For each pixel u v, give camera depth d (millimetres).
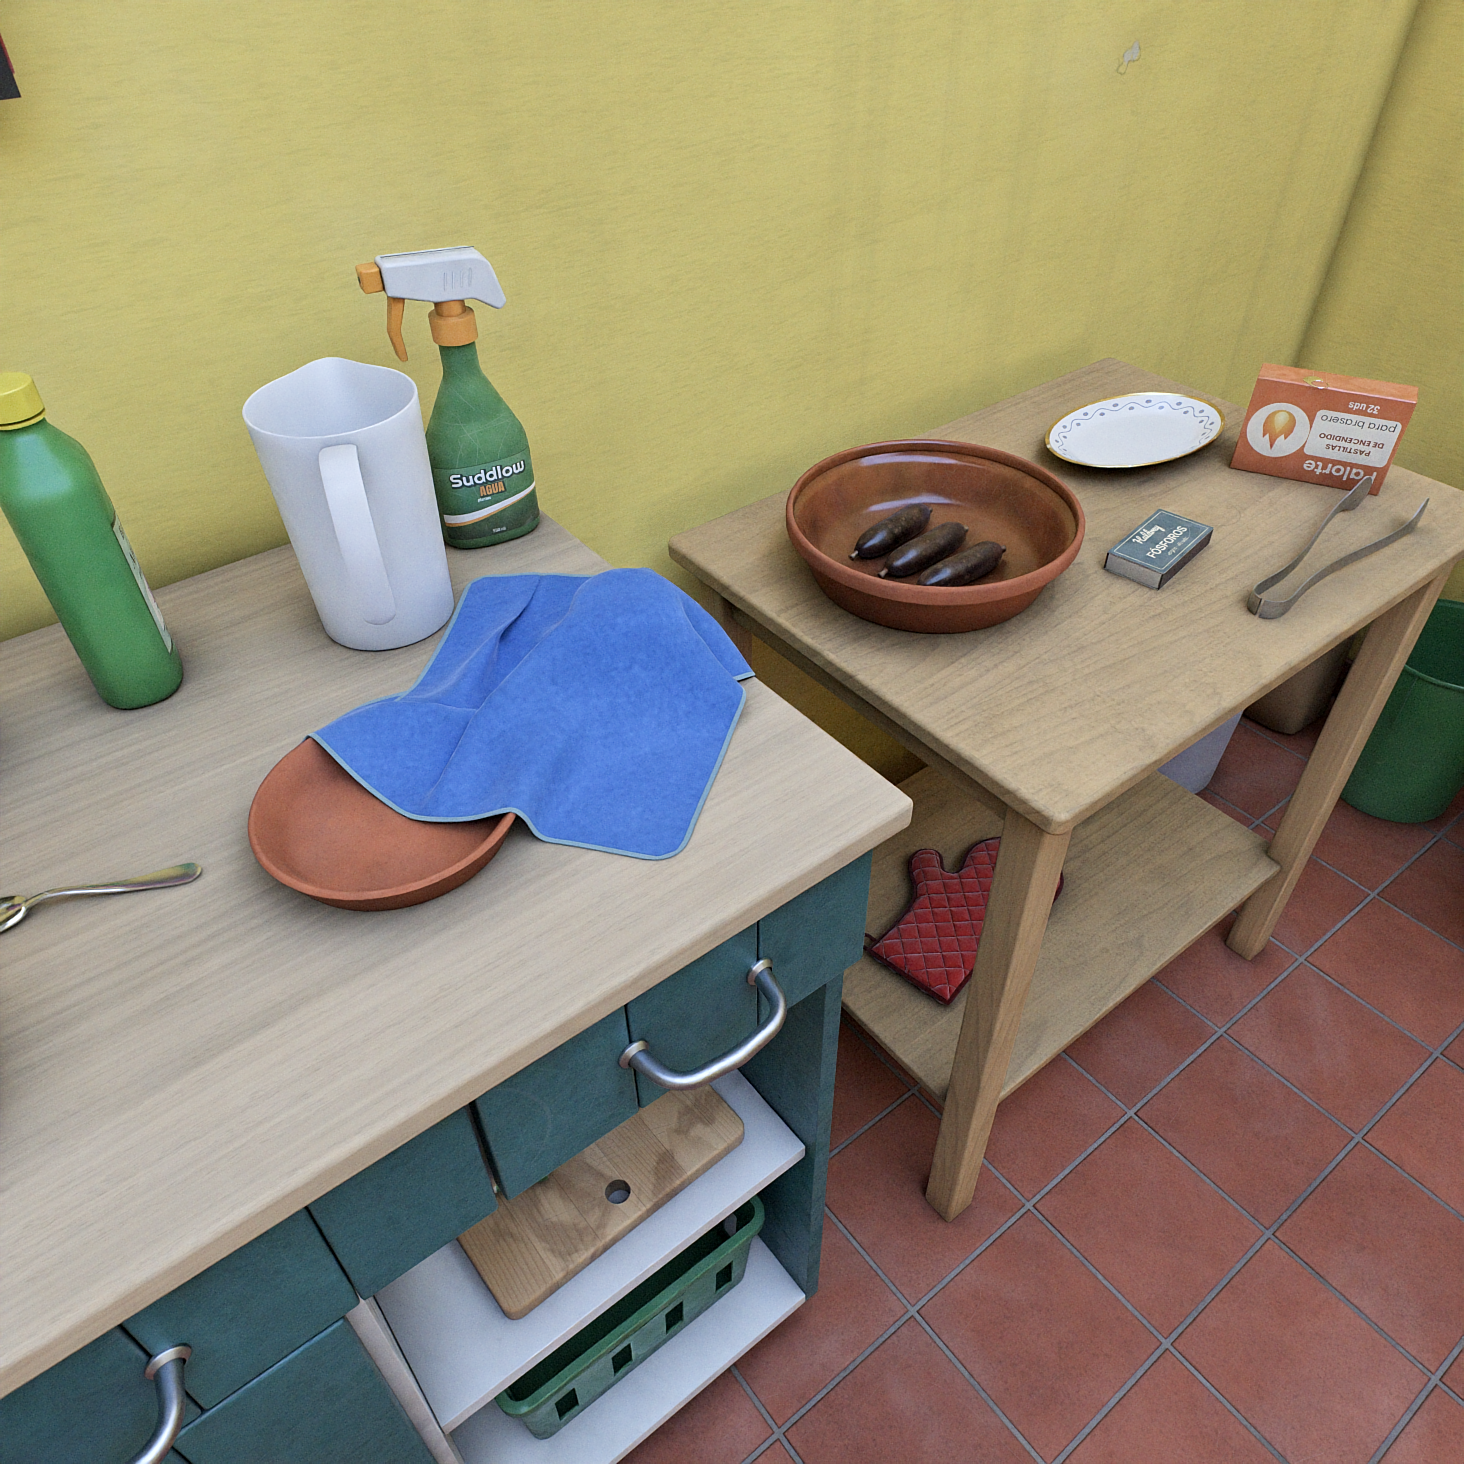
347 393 775
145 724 742
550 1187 952
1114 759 878
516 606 828
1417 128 1606
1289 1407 1196
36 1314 462
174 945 603
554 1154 662
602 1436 1097
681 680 720
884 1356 1238
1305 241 1694
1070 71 1202
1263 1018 1558
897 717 938
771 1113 1022
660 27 895
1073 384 1393
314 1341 608
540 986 580
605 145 918
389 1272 618
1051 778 863
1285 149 1532
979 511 1143
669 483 1155
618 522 1140
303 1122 524
